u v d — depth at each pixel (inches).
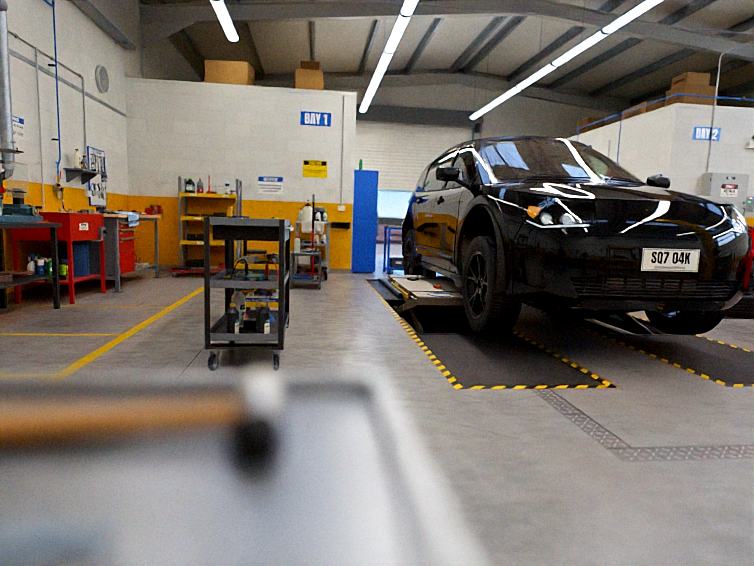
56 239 183.65
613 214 120.18
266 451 11.59
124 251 236.31
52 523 8.83
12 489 10.54
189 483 11.01
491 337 162.66
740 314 216.74
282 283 115.84
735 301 129.21
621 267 118.85
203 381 16.24
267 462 11.63
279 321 116.87
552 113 568.56
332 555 8.80
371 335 159.71
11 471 11.26
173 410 12.80
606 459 78.74
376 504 10.43
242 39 420.48
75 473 11.27
